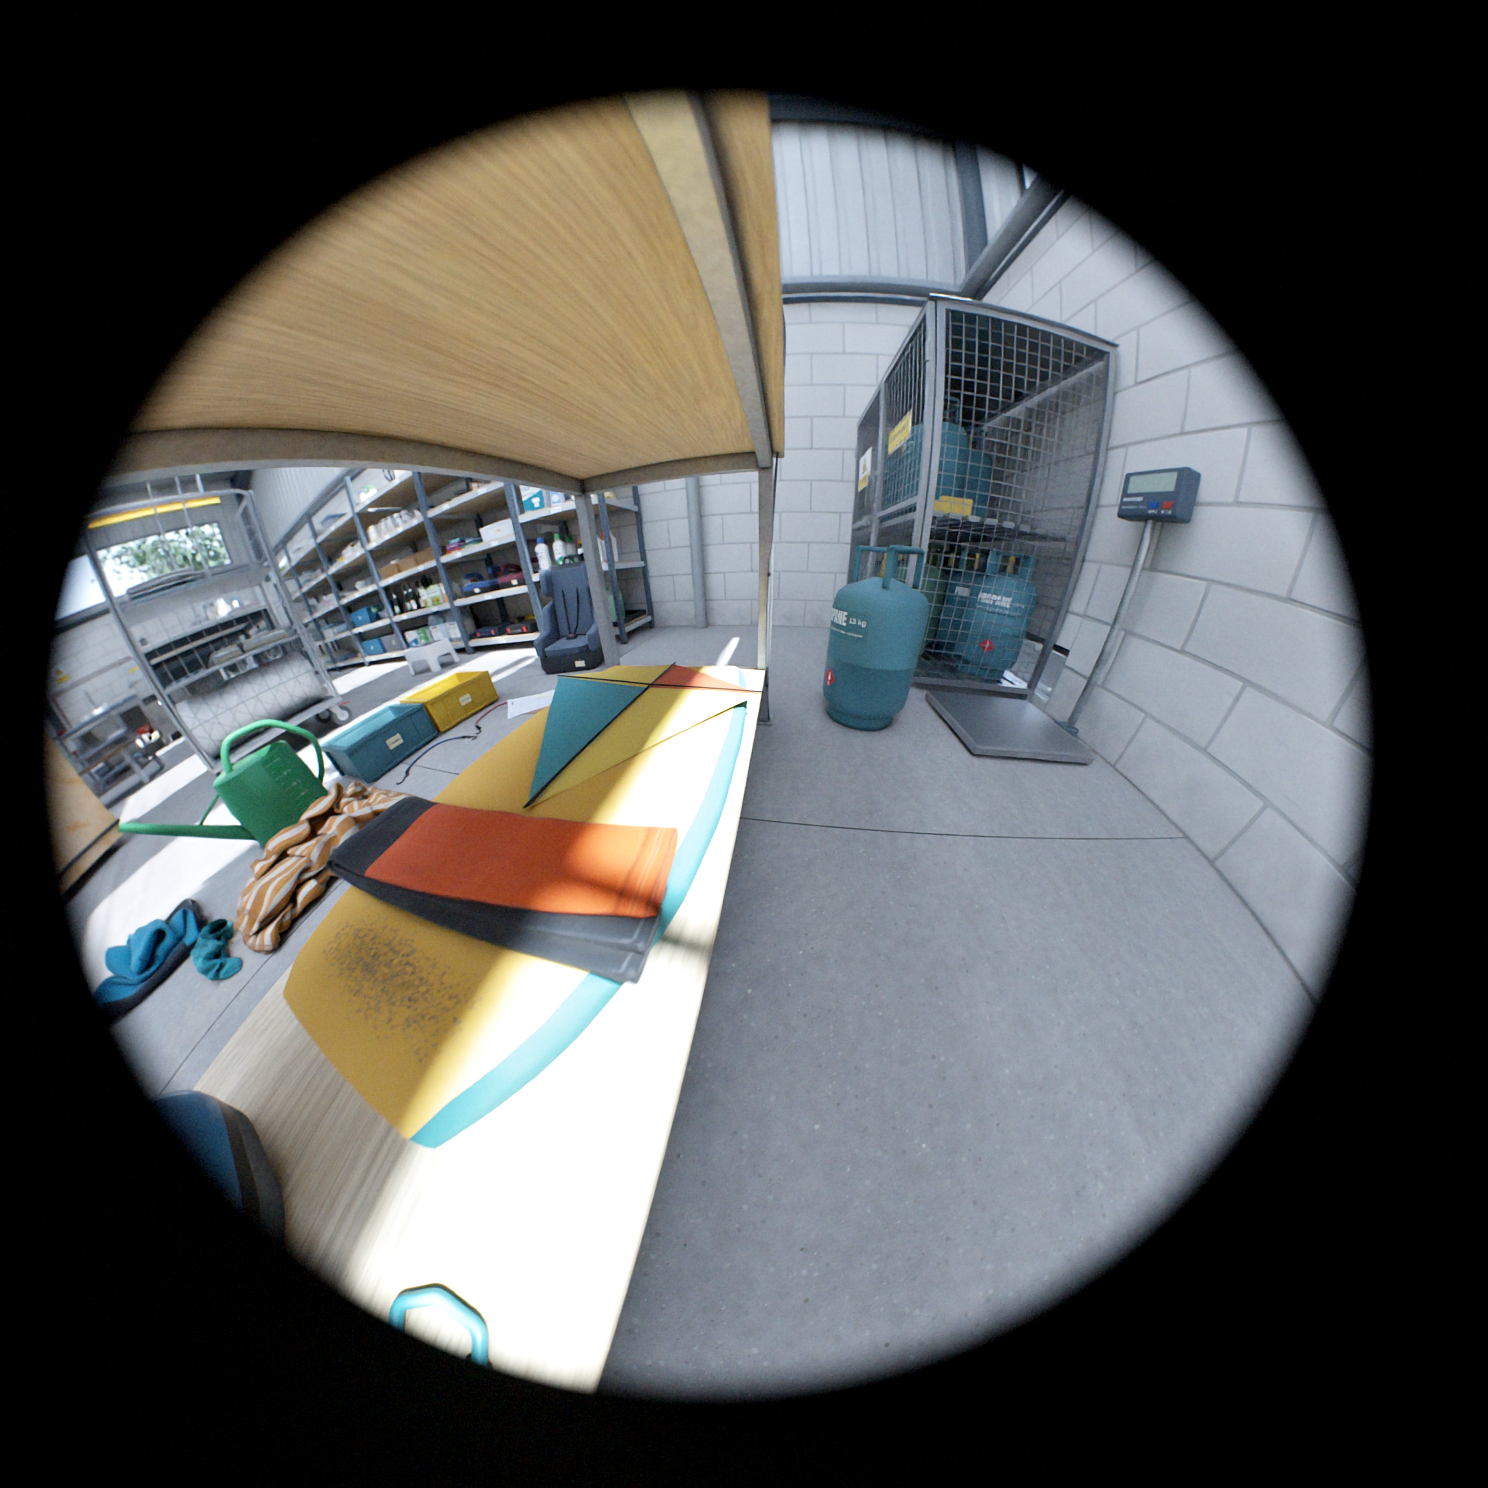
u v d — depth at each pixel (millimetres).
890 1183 174
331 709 1282
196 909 313
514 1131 142
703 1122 255
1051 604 983
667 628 2584
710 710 609
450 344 158
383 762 899
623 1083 183
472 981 195
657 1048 207
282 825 592
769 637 900
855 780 782
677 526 2164
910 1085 260
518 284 118
